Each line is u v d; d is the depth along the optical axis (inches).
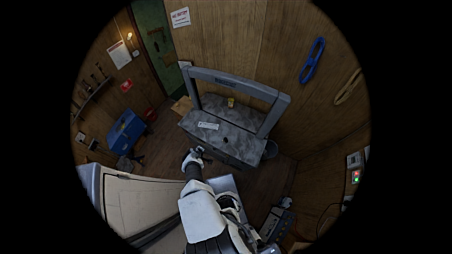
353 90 10.52
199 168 11.75
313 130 30.13
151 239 2.87
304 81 19.60
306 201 26.01
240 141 33.17
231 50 26.24
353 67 7.51
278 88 28.18
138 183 6.02
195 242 3.12
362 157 8.73
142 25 32.56
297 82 22.54
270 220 31.26
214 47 27.82
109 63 28.70
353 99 11.67
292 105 29.41
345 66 9.26
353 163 11.37
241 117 38.41
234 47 24.92
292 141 42.92
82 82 15.64
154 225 4.76
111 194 2.88
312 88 20.45
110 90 36.98
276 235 21.31
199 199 5.81
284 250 13.94
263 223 33.62
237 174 52.56
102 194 2.26
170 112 79.34
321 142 30.76
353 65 7.24
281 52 19.04
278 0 8.53
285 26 13.05
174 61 74.22
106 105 37.47
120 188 3.88
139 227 3.28
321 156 32.06
